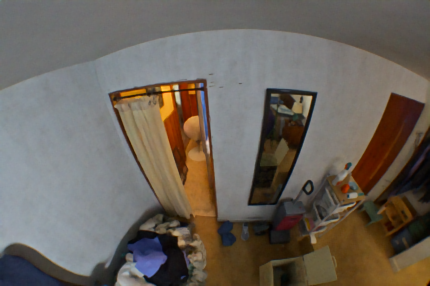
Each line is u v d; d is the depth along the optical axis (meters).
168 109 2.108
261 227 1.421
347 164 0.835
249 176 1.187
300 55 0.615
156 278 0.697
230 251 1.406
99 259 0.663
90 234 0.664
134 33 0.418
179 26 0.460
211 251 1.422
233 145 1.016
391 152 0.926
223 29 0.598
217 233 1.628
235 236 1.571
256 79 0.736
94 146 0.825
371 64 0.511
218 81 0.771
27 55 0.149
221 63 0.710
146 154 1.191
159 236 1.095
